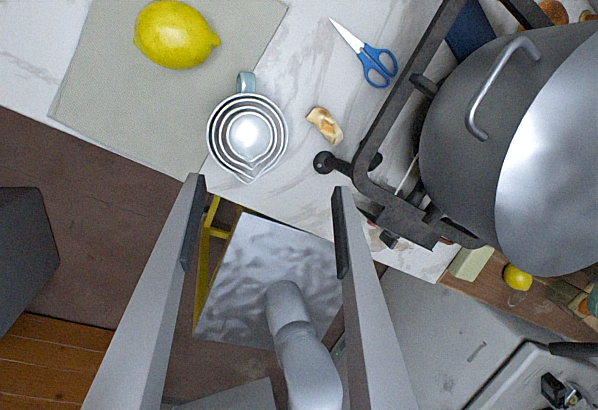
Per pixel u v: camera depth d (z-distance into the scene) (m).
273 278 0.746
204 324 0.752
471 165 0.327
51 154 1.195
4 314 0.991
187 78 0.441
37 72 0.397
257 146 0.462
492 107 0.306
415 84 0.409
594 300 0.606
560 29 0.302
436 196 0.422
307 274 0.766
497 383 1.107
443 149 0.369
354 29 0.470
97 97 0.423
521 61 0.300
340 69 0.490
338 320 1.944
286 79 0.476
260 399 1.864
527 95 0.275
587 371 1.192
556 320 0.947
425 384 1.351
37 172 1.208
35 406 1.110
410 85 0.412
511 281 0.752
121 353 0.067
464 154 0.336
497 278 0.794
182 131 0.468
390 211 0.506
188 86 0.445
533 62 0.287
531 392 1.144
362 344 0.076
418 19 0.487
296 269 0.752
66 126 0.429
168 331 0.080
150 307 0.074
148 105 0.443
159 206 1.382
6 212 1.027
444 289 1.441
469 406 1.161
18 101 0.405
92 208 1.315
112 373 0.065
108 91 0.424
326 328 0.859
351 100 0.514
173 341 1.703
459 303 1.351
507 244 0.327
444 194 0.394
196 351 1.771
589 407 1.102
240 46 0.441
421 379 1.376
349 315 0.089
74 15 0.383
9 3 0.362
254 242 0.694
